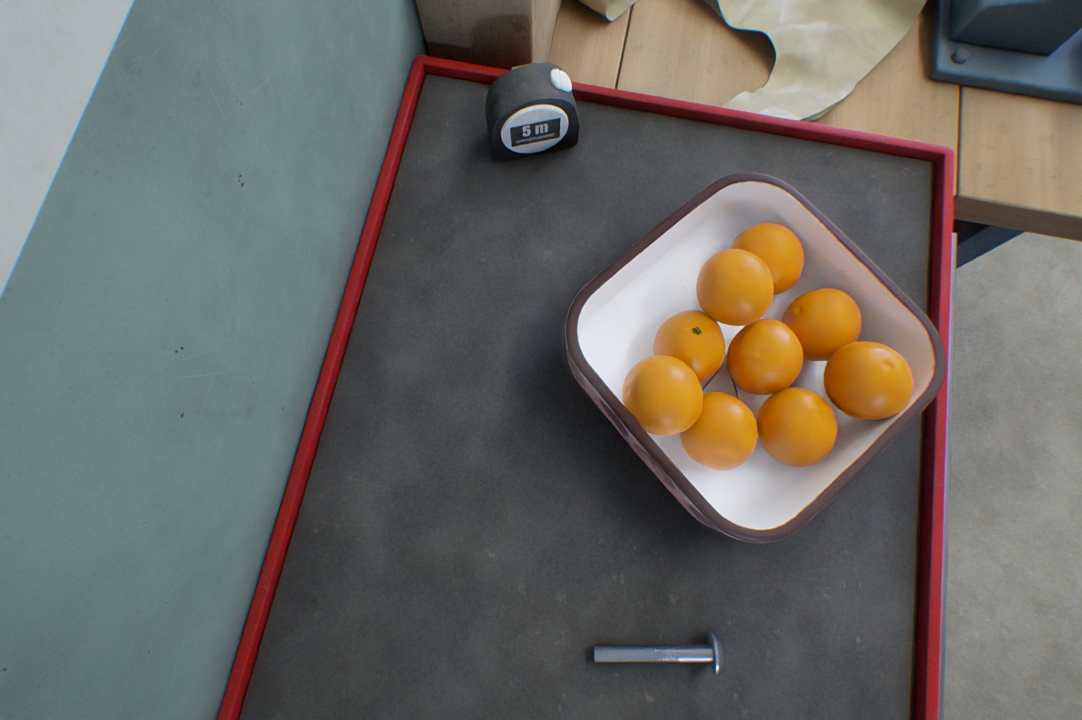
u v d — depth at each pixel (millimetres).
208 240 262
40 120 175
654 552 382
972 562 1283
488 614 373
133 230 218
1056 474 1329
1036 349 1401
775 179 374
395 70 437
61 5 174
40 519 202
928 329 349
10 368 180
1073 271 1449
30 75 169
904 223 438
